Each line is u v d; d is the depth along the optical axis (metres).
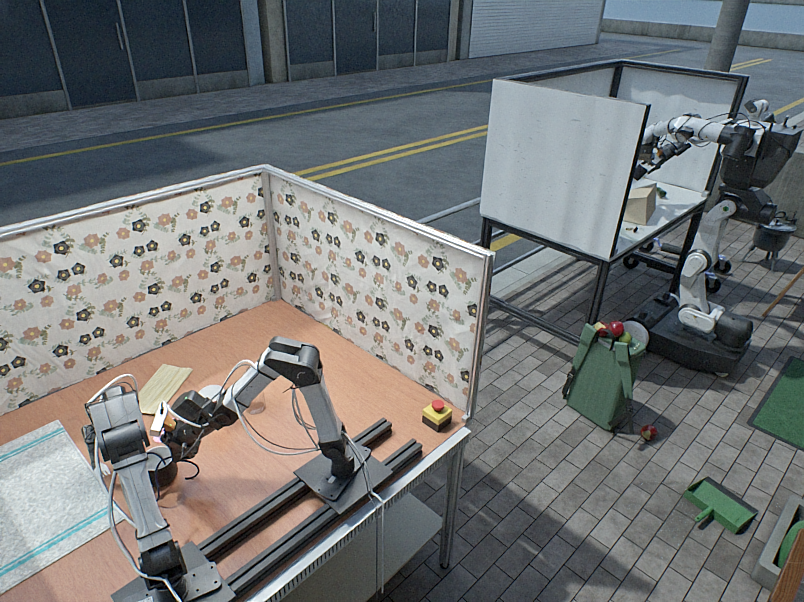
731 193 2.974
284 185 2.050
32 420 1.712
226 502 1.467
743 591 2.105
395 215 1.673
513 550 2.242
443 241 1.549
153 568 1.119
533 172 2.954
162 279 1.962
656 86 3.700
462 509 2.410
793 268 4.513
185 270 2.022
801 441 2.799
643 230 3.145
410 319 1.814
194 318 2.131
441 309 1.702
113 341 1.915
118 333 1.919
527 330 3.636
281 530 1.398
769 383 3.208
